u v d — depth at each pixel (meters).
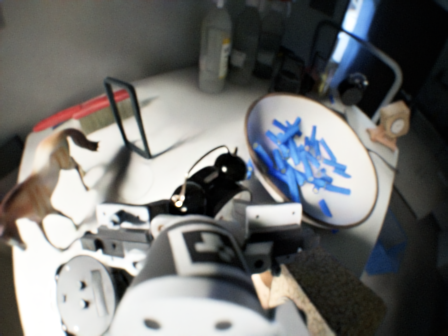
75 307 0.112
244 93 0.508
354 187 0.316
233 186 0.193
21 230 0.166
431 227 1.334
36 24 0.175
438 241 1.162
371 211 0.228
